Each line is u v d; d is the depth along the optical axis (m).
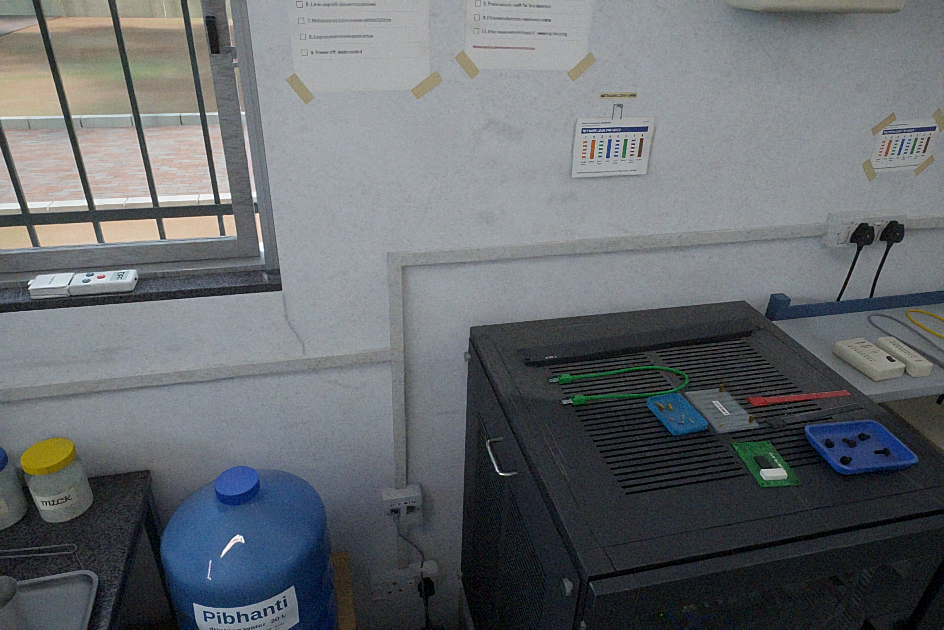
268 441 1.310
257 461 1.328
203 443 1.276
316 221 1.112
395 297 1.204
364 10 0.971
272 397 1.262
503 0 1.010
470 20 1.013
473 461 1.291
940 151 1.355
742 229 1.323
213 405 1.240
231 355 1.197
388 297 1.216
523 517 0.973
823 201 1.346
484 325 1.234
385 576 1.549
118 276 1.106
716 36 1.120
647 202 1.248
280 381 1.249
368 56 1.004
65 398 1.161
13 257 1.114
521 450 0.958
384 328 1.246
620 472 0.895
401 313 1.223
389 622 1.672
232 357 1.200
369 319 1.229
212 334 1.168
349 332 1.232
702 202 1.278
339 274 1.170
